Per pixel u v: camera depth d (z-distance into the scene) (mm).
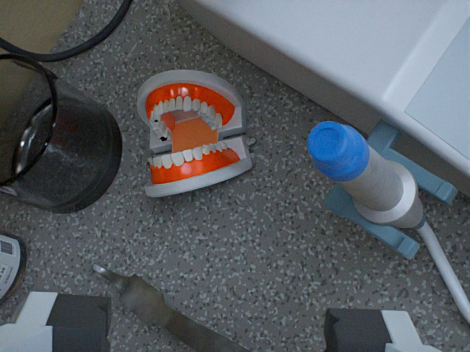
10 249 753
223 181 725
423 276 649
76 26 813
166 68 768
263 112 725
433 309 641
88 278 750
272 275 692
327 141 440
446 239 649
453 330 633
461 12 514
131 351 721
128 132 768
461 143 527
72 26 815
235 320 694
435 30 513
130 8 796
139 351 718
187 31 769
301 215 694
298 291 681
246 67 740
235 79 741
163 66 770
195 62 759
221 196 722
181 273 720
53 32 835
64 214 773
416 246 518
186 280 717
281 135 715
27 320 166
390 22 522
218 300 703
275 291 688
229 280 704
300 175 701
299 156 705
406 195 519
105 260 748
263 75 733
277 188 706
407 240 516
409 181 521
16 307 727
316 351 666
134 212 748
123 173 761
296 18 545
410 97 516
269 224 702
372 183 475
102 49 797
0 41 753
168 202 739
